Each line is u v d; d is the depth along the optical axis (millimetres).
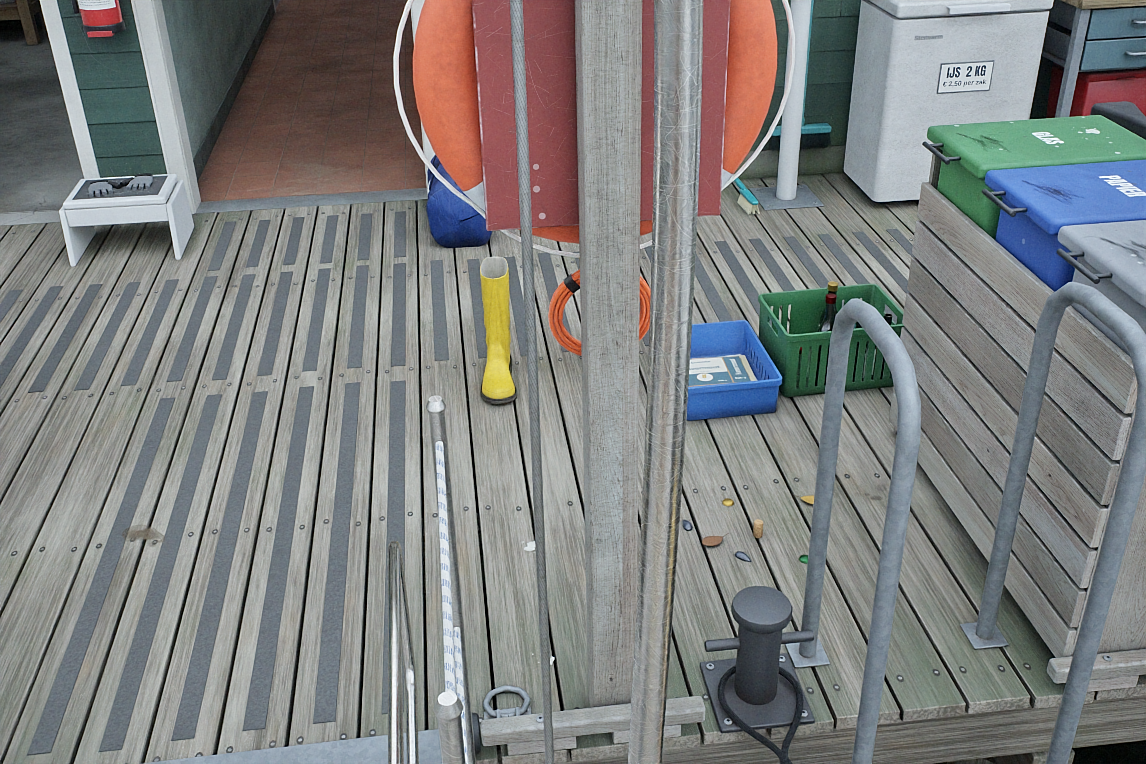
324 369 3731
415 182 5249
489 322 3558
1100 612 2093
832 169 5235
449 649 1363
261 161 5545
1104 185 2476
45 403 3579
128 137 4767
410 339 3903
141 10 4526
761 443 3296
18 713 2454
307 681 2510
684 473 3173
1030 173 2551
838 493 3077
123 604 2759
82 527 3017
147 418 3487
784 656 2529
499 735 2278
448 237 4550
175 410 3525
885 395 3519
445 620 1413
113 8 4391
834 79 5026
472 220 4517
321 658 2568
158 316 4091
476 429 3393
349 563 2861
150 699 2476
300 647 2607
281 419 3466
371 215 4899
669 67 737
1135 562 2330
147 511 3071
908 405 1835
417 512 3041
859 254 4444
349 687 2492
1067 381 2328
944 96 4607
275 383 3657
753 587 2370
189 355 3829
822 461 2280
